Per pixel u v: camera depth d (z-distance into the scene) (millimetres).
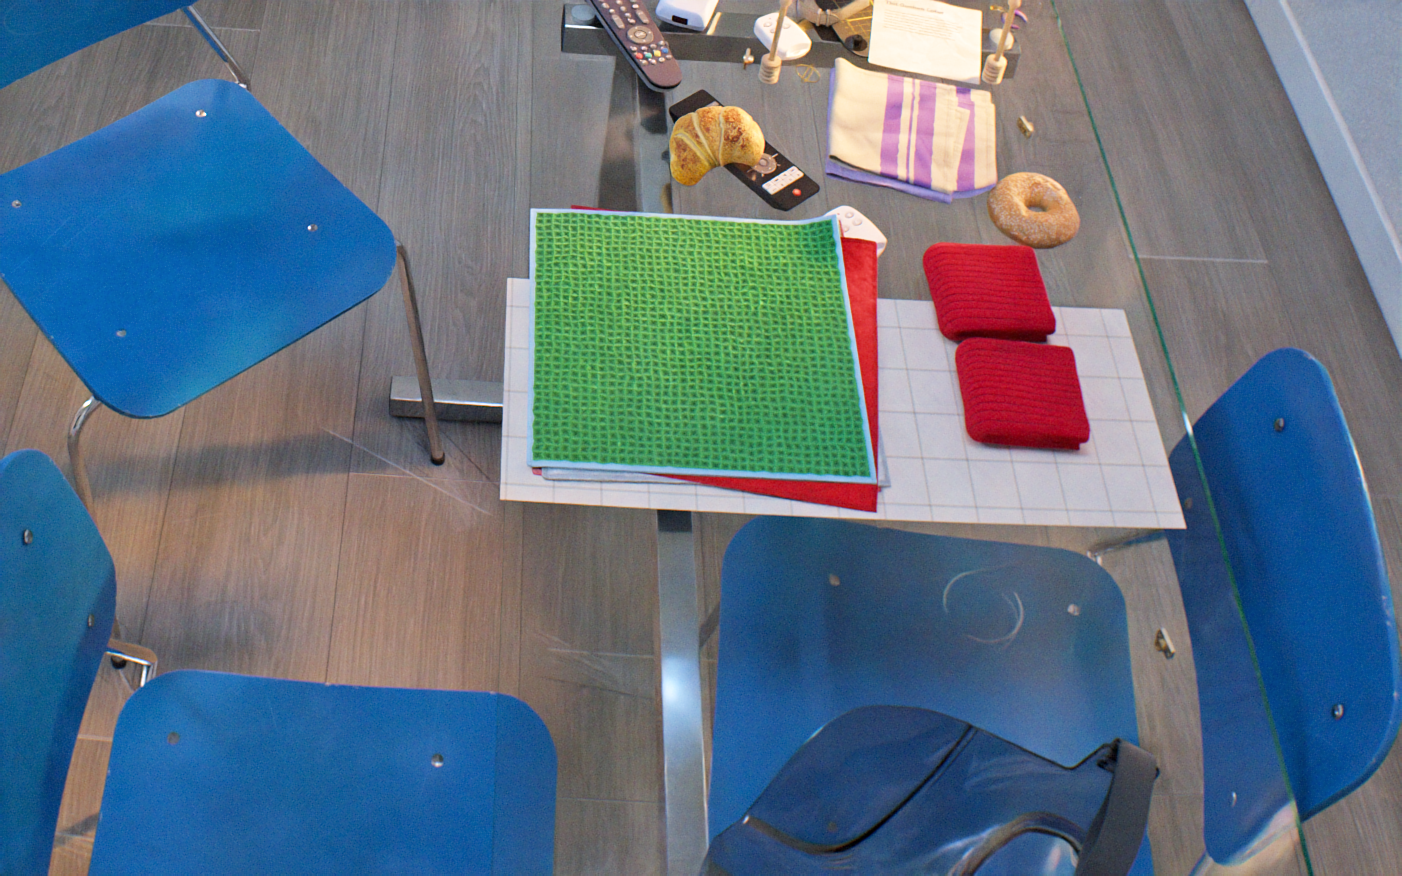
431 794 1449
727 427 1398
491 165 2675
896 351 1471
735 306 1499
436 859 1405
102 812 1430
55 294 1883
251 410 2308
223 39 2895
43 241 1945
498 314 2444
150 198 2007
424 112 2765
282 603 2081
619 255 1545
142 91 2794
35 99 2775
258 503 2193
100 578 1404
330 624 2059
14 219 1967
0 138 2704
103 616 1411
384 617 2068
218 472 2229
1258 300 2463
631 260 1540
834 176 1633
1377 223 2475
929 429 1406
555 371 1442
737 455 1377
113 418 2293
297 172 2034
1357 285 2484
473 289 2480
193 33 2906
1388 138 2486
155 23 2925
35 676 1283
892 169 1628
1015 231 1561
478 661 2023
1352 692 1165
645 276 1525
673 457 1375
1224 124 2760
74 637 1357
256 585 2100
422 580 2109
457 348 2396
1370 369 2358
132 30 2910
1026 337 1471
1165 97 2811
